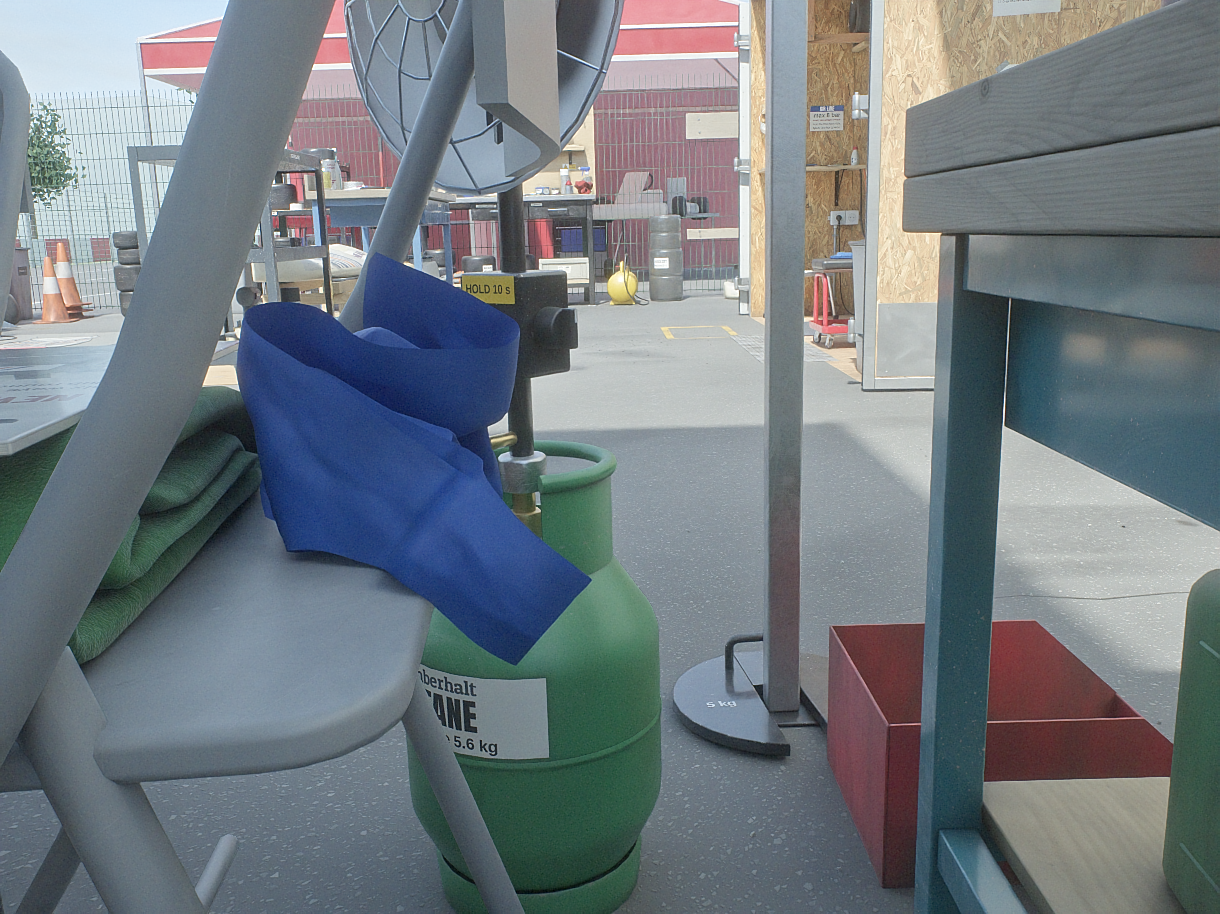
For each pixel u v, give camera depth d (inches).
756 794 44.14
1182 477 20.77
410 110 35.22
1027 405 28.33
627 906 37.09
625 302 330.37
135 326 9.78
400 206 24.06
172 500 16.19
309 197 210.74
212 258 9.71
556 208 323.16
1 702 10.36
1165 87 16.62
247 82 9.35
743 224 274.24
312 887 38.69
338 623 14.78
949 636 31.41
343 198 211.78
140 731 11.71
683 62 528.33
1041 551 75.13
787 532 49.13
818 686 52.24
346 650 13.80
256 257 131.07
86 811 11.52
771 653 50.41
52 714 11.31
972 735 32.10
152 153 128.37
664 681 55.40
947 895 33.27
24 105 38.73
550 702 32.99
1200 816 25.96
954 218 26.68
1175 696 51.99
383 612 15.16
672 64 528.51
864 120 263.19
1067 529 80.22
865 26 249.03
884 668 45.83
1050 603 64.98
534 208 323.14
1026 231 22.28
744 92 267.29
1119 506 86.14
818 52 259.69
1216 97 15.26
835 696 44.62
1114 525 80.91
